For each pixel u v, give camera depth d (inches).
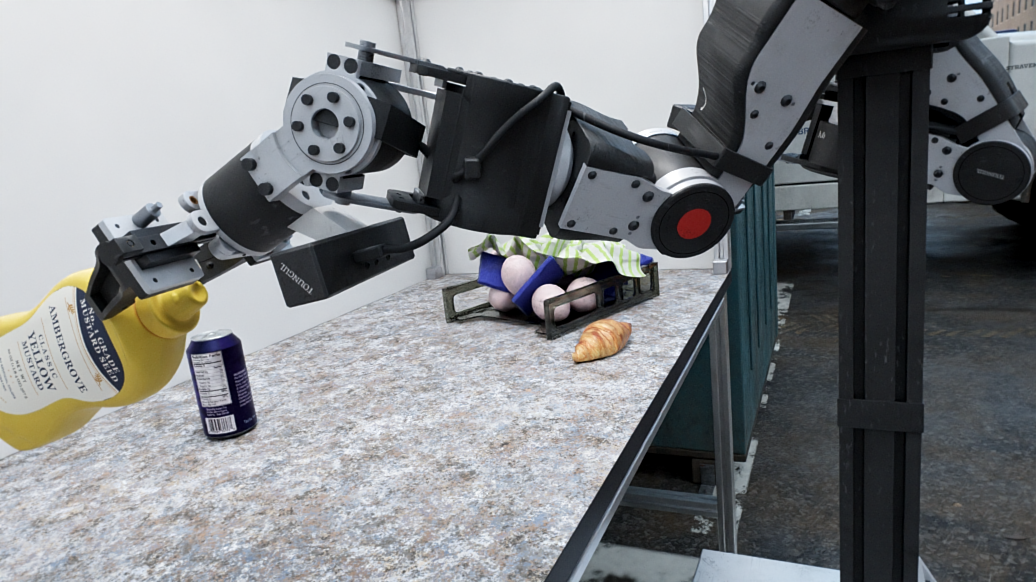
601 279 47.40
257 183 14.61
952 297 141.22
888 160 19.76
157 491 26.27
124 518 24.42
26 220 32.28
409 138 15.40
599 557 66.91
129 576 20.76
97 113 35.47
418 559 20.03
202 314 41.34
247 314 44.54
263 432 31.06
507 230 16.07
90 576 20.98
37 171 32.75
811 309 143.50
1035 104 140.23
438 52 60.93
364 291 55.83
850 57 19.49
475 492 23.58
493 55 58.91
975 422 86.28
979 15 16.64
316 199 15.79
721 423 57.06
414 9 60.87
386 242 16.75
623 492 27.04
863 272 21.10
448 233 65.04
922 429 21.08
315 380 37.78
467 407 31.43
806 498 73.35
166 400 37.09
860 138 20.25
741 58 15.18
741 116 15.97
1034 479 72.31
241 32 44.27
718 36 16.10
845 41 15.25
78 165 34.55
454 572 19.23
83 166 34.78
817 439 86.29
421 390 34.35
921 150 19.36
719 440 57.17
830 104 26.17
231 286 43.37
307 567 20.23
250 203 15.09
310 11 50.22
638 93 54.72
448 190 15.62
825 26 14.90
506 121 14.86
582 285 43.84
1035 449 78.29
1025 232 197.63
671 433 78.37
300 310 49.03
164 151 39.05
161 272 14.64
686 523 71.12
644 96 54.59
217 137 42.46
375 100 13.94
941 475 74.99
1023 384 95.89
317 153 14.08
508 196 15.82
